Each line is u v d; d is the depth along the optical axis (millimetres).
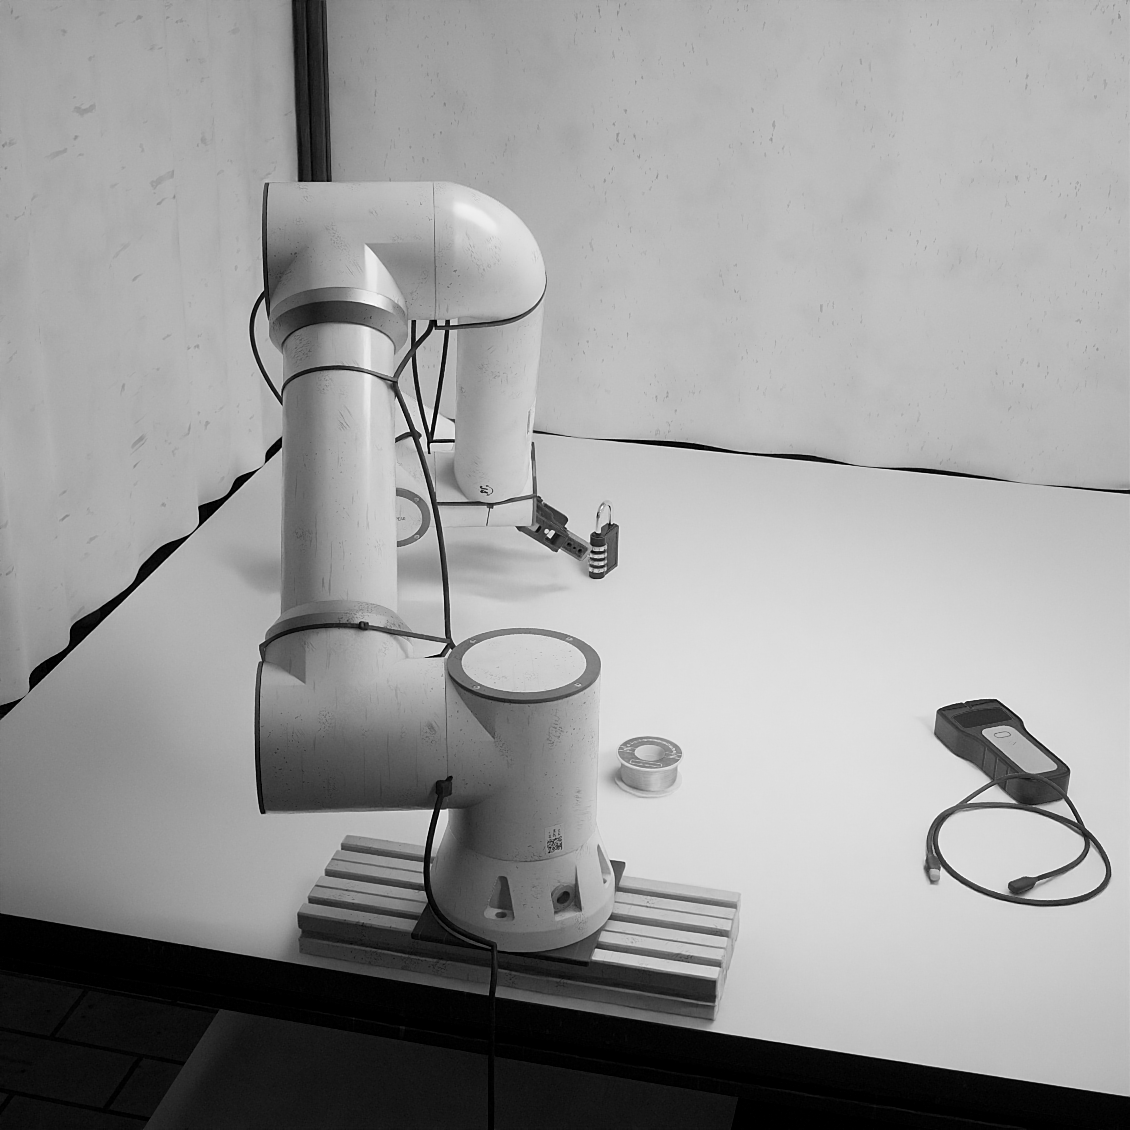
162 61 2049
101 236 1962
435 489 1923
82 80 1880
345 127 2486
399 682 1402
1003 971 1508
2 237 1777
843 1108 1448
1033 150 2293
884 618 2088
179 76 2124
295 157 2476
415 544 2247
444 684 1402
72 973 1577
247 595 2112
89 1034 2802
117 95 1973
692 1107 2342
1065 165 2287
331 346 1509
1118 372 2380
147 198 2067
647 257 2470
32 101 1810
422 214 1545
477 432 1793
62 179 1879
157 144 2062
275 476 2433
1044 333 2375
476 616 2075
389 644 1423
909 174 2337
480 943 1422
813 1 2288
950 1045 1423
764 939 1543
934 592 2152
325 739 1379
